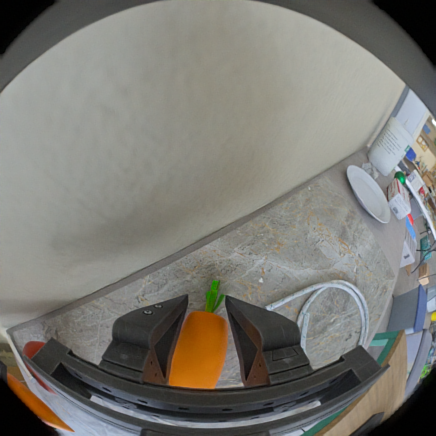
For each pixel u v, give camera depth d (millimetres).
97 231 76
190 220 129
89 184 53
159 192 84
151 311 75
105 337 106
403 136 205
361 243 190
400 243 204
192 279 150
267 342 53
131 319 60
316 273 162
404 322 558
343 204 227
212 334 96
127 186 67
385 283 154
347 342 114
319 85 71
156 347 75
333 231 195
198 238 172
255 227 187
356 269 167
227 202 141
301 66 54
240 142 86
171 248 153
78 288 107
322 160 208
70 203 52
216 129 70
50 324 92
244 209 179
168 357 70
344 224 205
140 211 86
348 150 277
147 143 57
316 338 122
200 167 86
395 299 902
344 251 180
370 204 239
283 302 140
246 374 64
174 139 62
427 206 875
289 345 52
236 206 159
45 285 73
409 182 983
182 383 70
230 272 157
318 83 69
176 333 89
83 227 67
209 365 81
